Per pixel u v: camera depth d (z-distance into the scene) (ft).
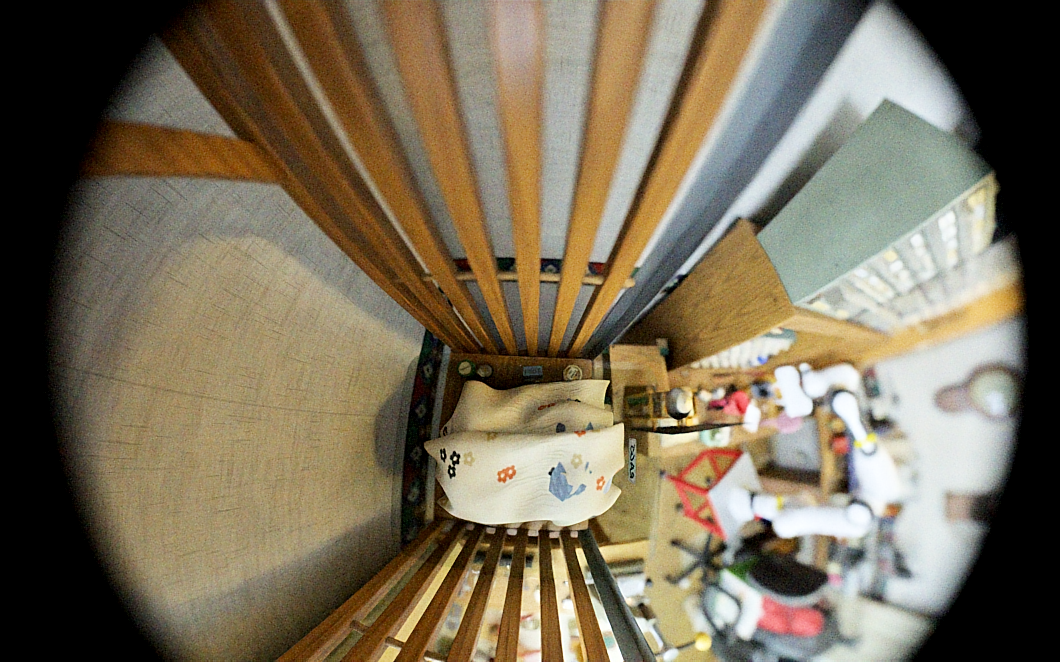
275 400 0.430
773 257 0.801
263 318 0.391
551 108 0.710
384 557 0.791
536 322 0.867
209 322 0.212
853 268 0.337
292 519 0.372
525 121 0.205
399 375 1.273
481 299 2.688
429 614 0.318
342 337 0.781
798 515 1.044
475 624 0.317
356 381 0.875
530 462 0.722
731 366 2.005
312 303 0.598
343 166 0.238
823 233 0.454
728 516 2.092
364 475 0.839
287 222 0.417
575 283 0.590
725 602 1.337
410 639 0.213
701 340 1.554
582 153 0.250
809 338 1.236
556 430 0.812
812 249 0.536
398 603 0.322
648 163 0.269
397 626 0.248
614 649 0.748
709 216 0.319
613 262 0.497
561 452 0.712
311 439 0.564
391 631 0.221
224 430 0.232
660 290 0.553
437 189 1.181
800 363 1.650
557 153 0.957
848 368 0.883
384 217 0.395
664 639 0.409
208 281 0.197
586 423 0.800
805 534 1.500
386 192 0.298
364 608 0.261
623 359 1.923
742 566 1.644
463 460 0.667
